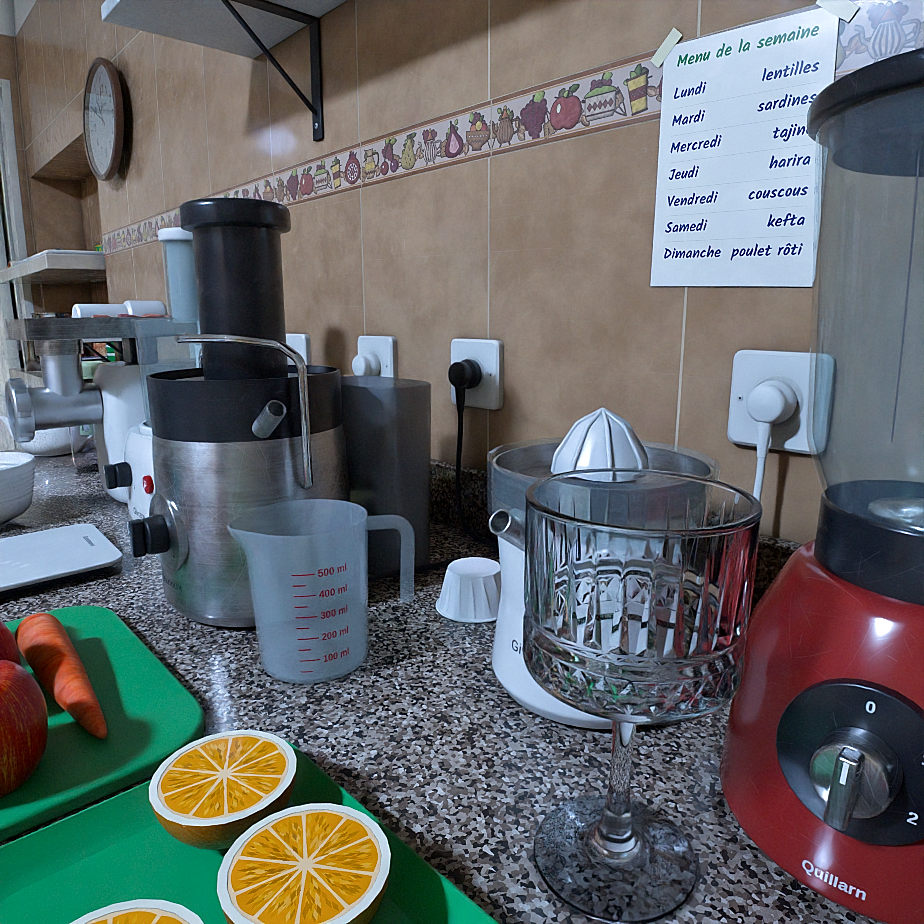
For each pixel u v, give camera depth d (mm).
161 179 1386
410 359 873
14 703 335
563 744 408
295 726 426
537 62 650
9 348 2482
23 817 326
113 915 241
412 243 832
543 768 386
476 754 399
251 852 275
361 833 287
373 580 634
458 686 475
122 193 1577
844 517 290
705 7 522
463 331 792
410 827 340
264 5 842
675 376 601
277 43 979
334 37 879
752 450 560
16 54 2194
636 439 439
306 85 944
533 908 290
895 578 269
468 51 712
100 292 2380
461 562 611
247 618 544
